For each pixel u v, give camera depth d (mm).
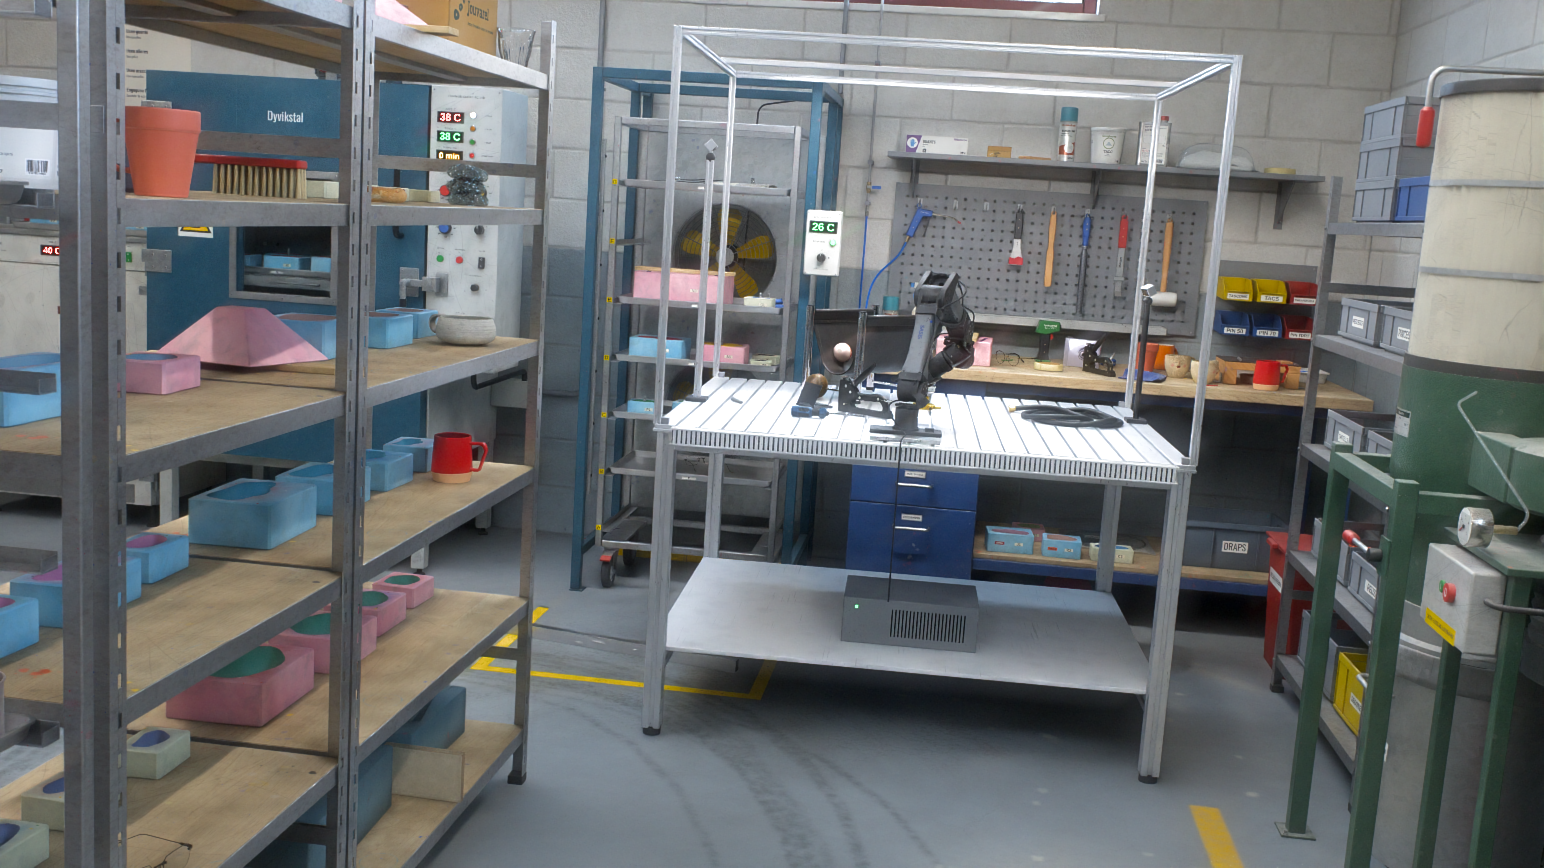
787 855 3198
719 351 4813
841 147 5720
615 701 4106
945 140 5476
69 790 1667
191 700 2533
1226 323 5584
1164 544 3661
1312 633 3415
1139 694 3857
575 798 3428
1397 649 2901
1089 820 3494
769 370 5124
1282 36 5444
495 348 3102
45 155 1806
